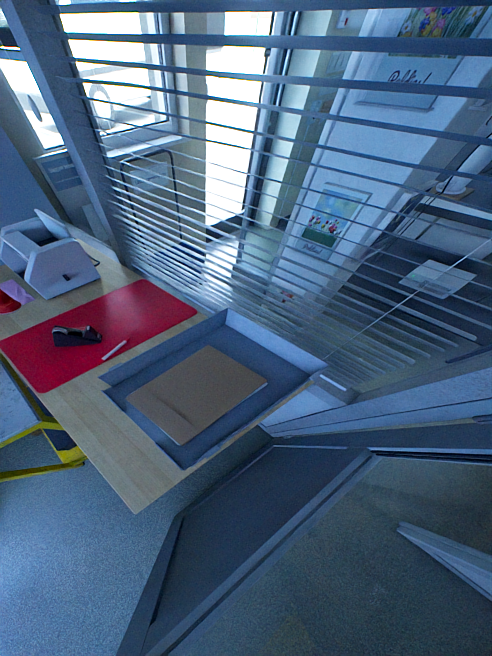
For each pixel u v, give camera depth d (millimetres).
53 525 1132
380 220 470
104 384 549
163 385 383
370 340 375
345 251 535
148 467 448
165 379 389
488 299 1513
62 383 552
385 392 441
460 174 193
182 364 404
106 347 605
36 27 350
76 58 334
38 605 983
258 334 410
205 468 1243
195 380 386
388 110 342
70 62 393
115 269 783
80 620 954
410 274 1540
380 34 300
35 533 1118
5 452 1327
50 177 1050
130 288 726
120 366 352
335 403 572
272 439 1310
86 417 507
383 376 1493
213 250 2300
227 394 371
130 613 959
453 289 1448
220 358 408
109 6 267
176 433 339
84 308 686
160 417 353
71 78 379
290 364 410
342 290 1929
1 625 955
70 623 950
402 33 284
